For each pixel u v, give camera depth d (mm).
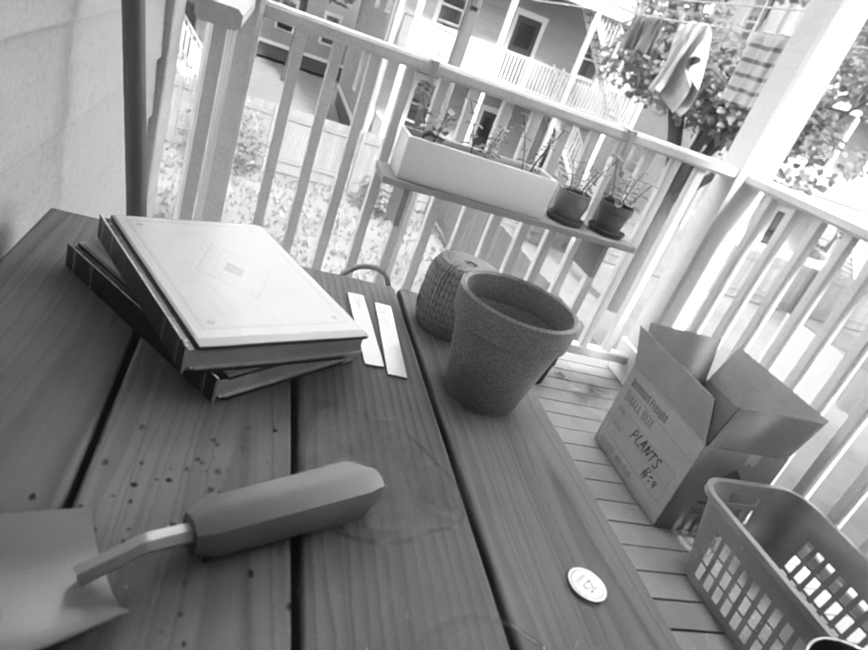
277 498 322
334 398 466
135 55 652
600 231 2138
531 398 567
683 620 1563
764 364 2094
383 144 2062
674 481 1815
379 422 458
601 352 2625
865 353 1805
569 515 437
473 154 2040
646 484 1919
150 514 323
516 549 390
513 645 331
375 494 361
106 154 891
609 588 387
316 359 460
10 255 491
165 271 463
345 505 345
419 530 376
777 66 2239
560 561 393
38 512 285
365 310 607
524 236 2313
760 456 1801
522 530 407
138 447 360
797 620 1372
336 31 1852
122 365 426
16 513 280
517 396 510
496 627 333
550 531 415
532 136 2138
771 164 2293
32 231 534
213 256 511
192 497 342
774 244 2157
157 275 454
